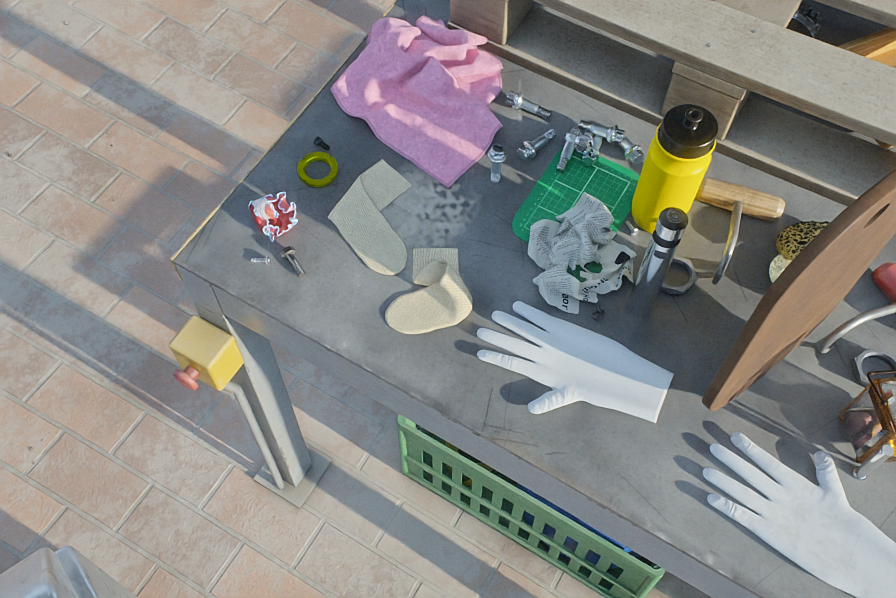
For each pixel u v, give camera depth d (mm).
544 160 1303
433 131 1319
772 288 821
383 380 1138
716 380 989
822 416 1118
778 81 1182
